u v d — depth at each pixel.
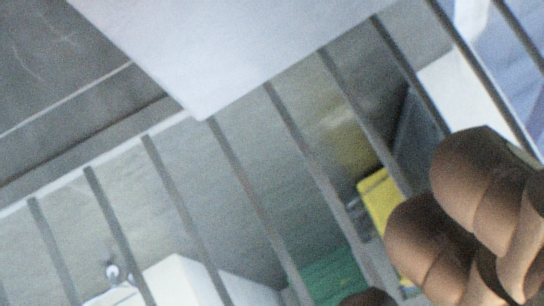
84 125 1.326
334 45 2.768
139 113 1.282
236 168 1.210
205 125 2.962
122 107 1.310
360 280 6.642
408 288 5.011
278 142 3.488
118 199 3.304
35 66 1.384
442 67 3.361
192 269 4.670
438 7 1.148
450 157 0.097
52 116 1.352
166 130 2.857
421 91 1.129
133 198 3.368
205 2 0.393
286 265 1.144
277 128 3.317
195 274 4.671
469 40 3.328
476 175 0.093
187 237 4.286
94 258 3.927
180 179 3.393
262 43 0.461
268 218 1.172
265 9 0.424
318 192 4.635
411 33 2.962
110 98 1.322
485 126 0.099
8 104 1.383
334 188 4.723
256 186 3.963
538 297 0.053
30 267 3.648
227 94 0.508
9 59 1.406
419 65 3.350
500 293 0.099
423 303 6.813
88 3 0.355
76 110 1.339
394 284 6.985
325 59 1.199
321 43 0.494
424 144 3.651
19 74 1.391
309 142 3.678
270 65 0.494
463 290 0.106
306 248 6.110
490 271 0.102
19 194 1.323
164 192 3.461
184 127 2.899
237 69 0.480
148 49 0.415
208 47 0.439
